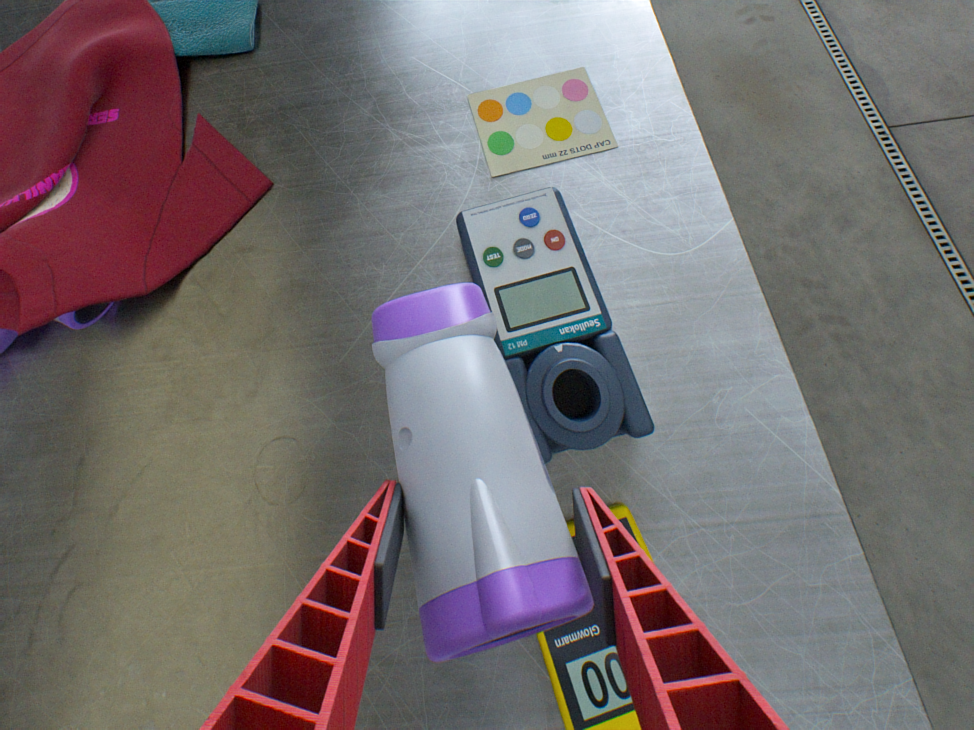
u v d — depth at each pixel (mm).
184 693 288
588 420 286
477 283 334
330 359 353
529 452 135
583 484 306
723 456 303
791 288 1045
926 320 993
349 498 317
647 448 309
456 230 380
